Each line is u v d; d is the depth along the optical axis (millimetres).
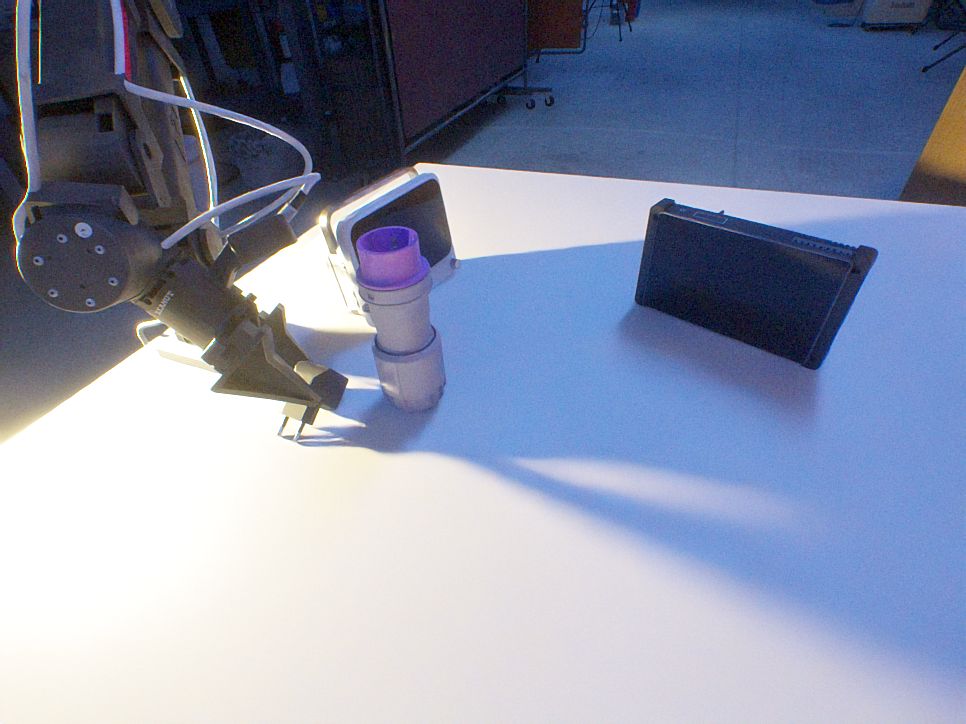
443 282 636
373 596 333
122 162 355
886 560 329
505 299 597
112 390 513
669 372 481
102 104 355
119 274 325
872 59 4523
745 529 352
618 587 327
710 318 513
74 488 418
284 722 281
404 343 404
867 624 301
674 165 2835
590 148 3148
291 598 335
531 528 364
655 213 500
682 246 495
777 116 3410
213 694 294
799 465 391
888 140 2925
